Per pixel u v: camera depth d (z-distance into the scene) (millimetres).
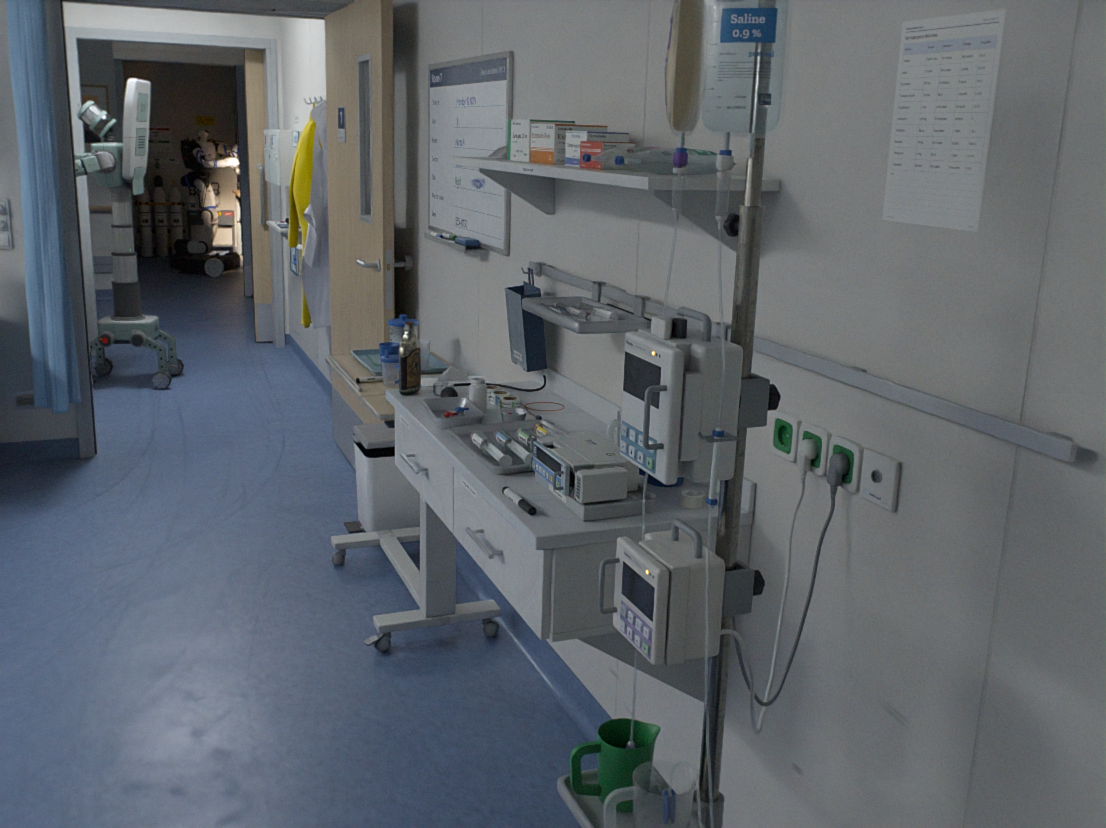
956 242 1559
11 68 4452
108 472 5000
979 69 1495
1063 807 1441
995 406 1509
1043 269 1416
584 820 1640
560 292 2980
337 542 3966
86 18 6978
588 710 2975
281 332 7910
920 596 1680
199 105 12964
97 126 6299
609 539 2005
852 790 1875
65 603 3634
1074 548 1397
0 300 4918
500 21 3292
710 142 2182
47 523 4347
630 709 2721
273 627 3508
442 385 2941
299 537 4284
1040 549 1450
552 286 3032
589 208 2761
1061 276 1389
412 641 3443
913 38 1614
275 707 3026
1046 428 1427
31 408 5068
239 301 9951
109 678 3155
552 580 1994
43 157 4534
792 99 1911
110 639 3392
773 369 2022
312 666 3263
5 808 2546
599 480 2025
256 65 7600
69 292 4878
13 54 4440
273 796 2625
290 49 7067
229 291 10527
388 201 4251
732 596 1590
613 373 2689
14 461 5091
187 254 11701
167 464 5145
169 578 3860
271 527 4381
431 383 3255
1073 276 1371
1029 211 1431
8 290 4920
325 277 5904
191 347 7844
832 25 1793
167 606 3636
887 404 1724
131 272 6543
